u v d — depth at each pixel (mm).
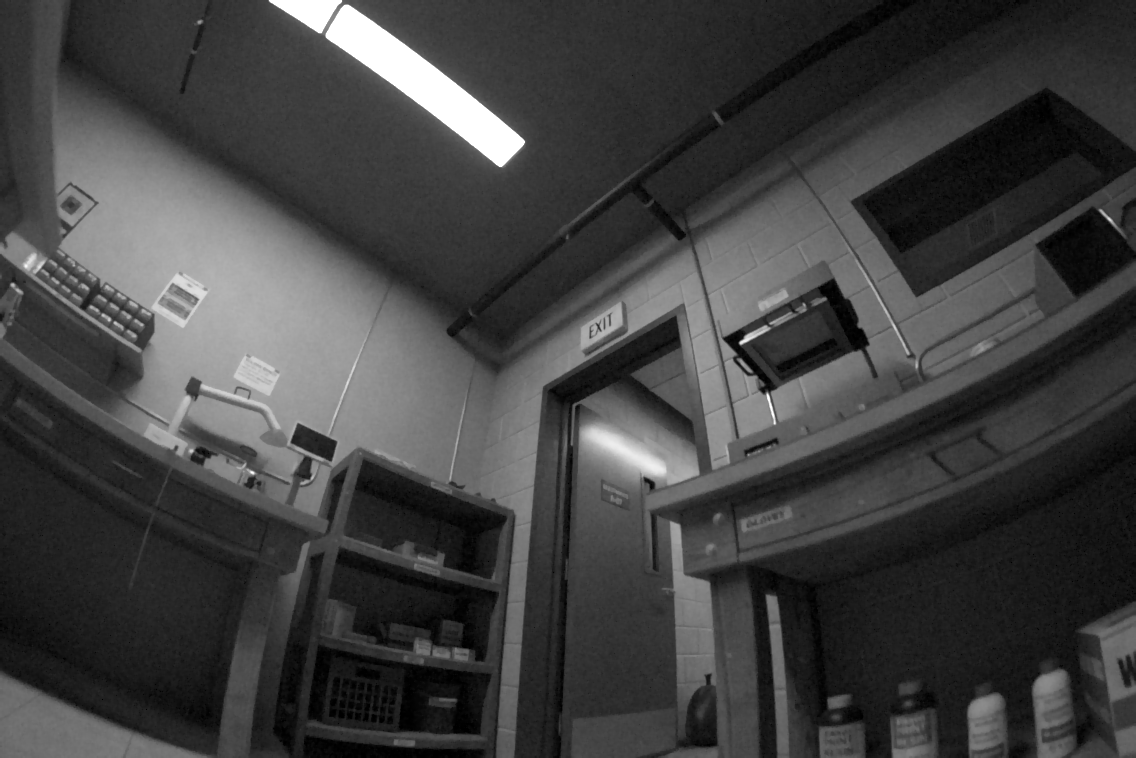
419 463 2450
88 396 1193
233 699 808
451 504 2242
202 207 1916
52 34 103
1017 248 946
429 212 2527
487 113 1988
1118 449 460
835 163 1721
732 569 789
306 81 1801
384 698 1515
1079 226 514
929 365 1096
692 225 2330
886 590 925
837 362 1358
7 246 878
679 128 2062
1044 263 596
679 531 3227
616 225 2580
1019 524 715
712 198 2307
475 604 2165
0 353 534
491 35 1705
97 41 1169
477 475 2722
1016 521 725
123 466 825
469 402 2929
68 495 992
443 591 2166
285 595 1596
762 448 914
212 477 999
